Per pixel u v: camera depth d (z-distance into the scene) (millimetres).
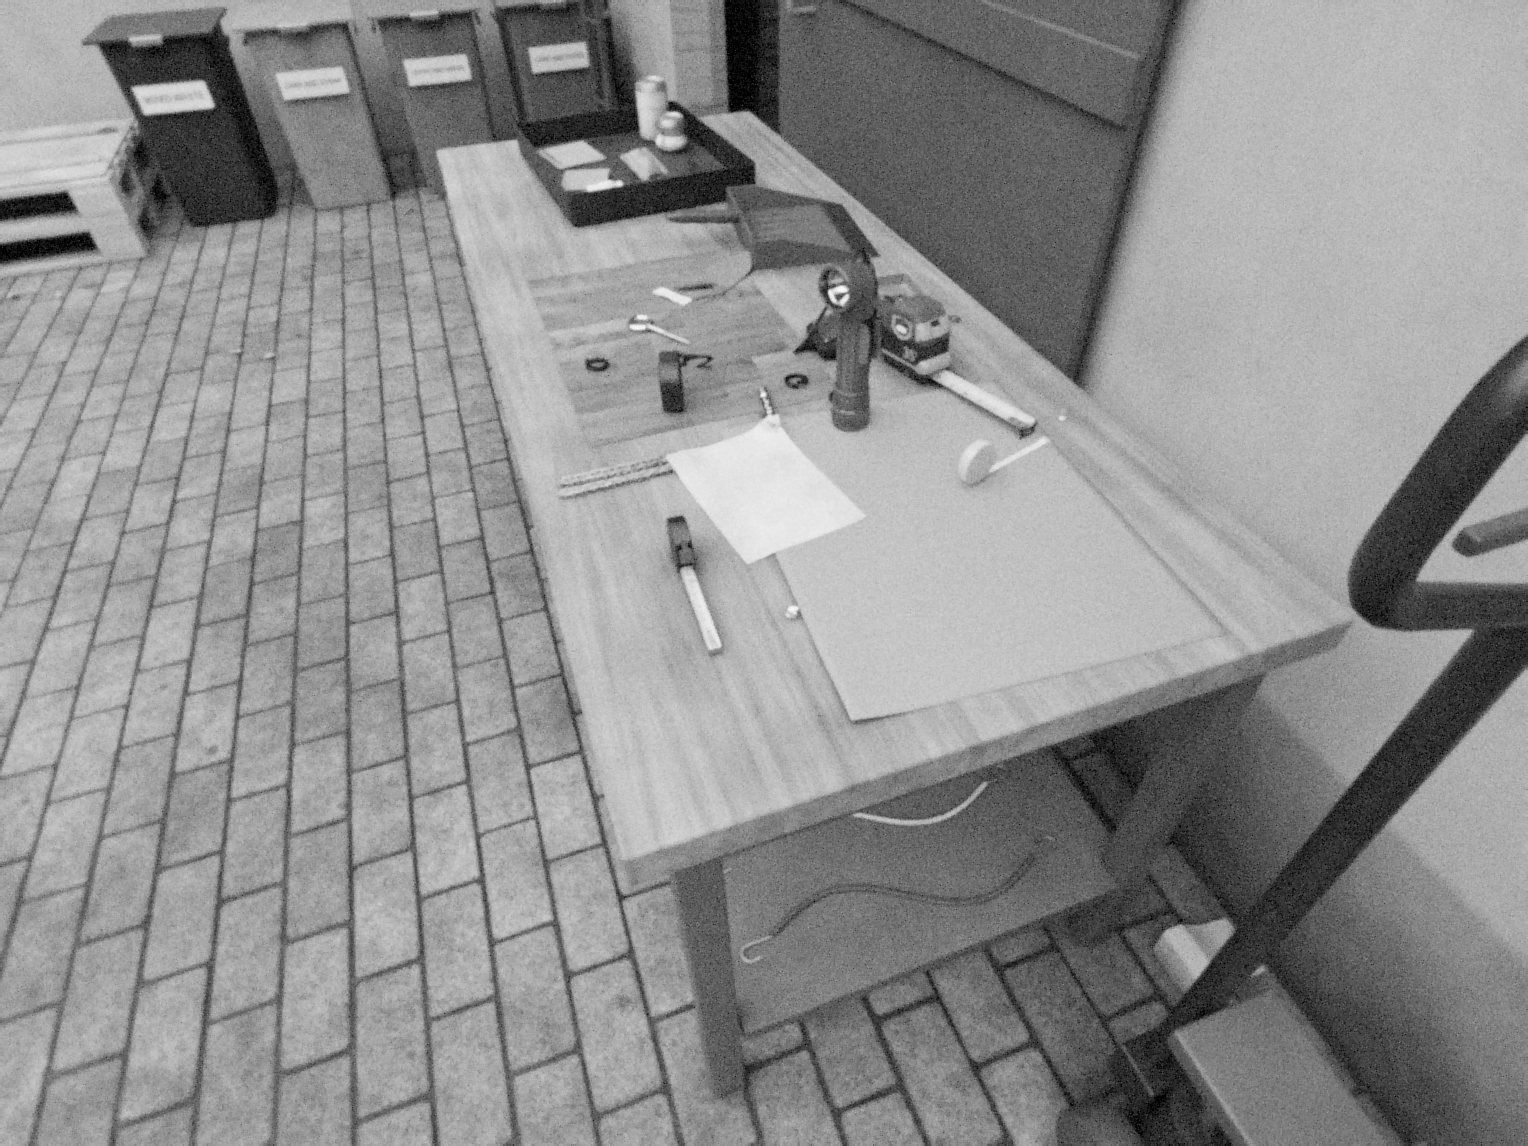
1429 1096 1108
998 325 1257
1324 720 1117
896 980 1144
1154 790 1074
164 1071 1244
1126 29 1084
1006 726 741
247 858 1485
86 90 3601
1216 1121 892
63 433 2449
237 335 2850
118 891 1445
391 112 4020
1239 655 795
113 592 1972
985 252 1500
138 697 1746
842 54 1816
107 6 3457
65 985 1338
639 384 1152
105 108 3659
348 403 2537
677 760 721
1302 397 1029
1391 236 884
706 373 1170
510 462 2319
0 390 2627
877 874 1231
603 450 1045
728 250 1463
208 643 1849
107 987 1333
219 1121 1198
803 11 1878
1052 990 1306
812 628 823
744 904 1202
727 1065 1127
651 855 666
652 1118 1192
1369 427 958
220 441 2405
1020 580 869
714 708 759
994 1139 1167
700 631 827
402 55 3374
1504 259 793
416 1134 1181
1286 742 1188
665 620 838
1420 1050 1104
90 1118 1204
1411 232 864
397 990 1322
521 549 2053
